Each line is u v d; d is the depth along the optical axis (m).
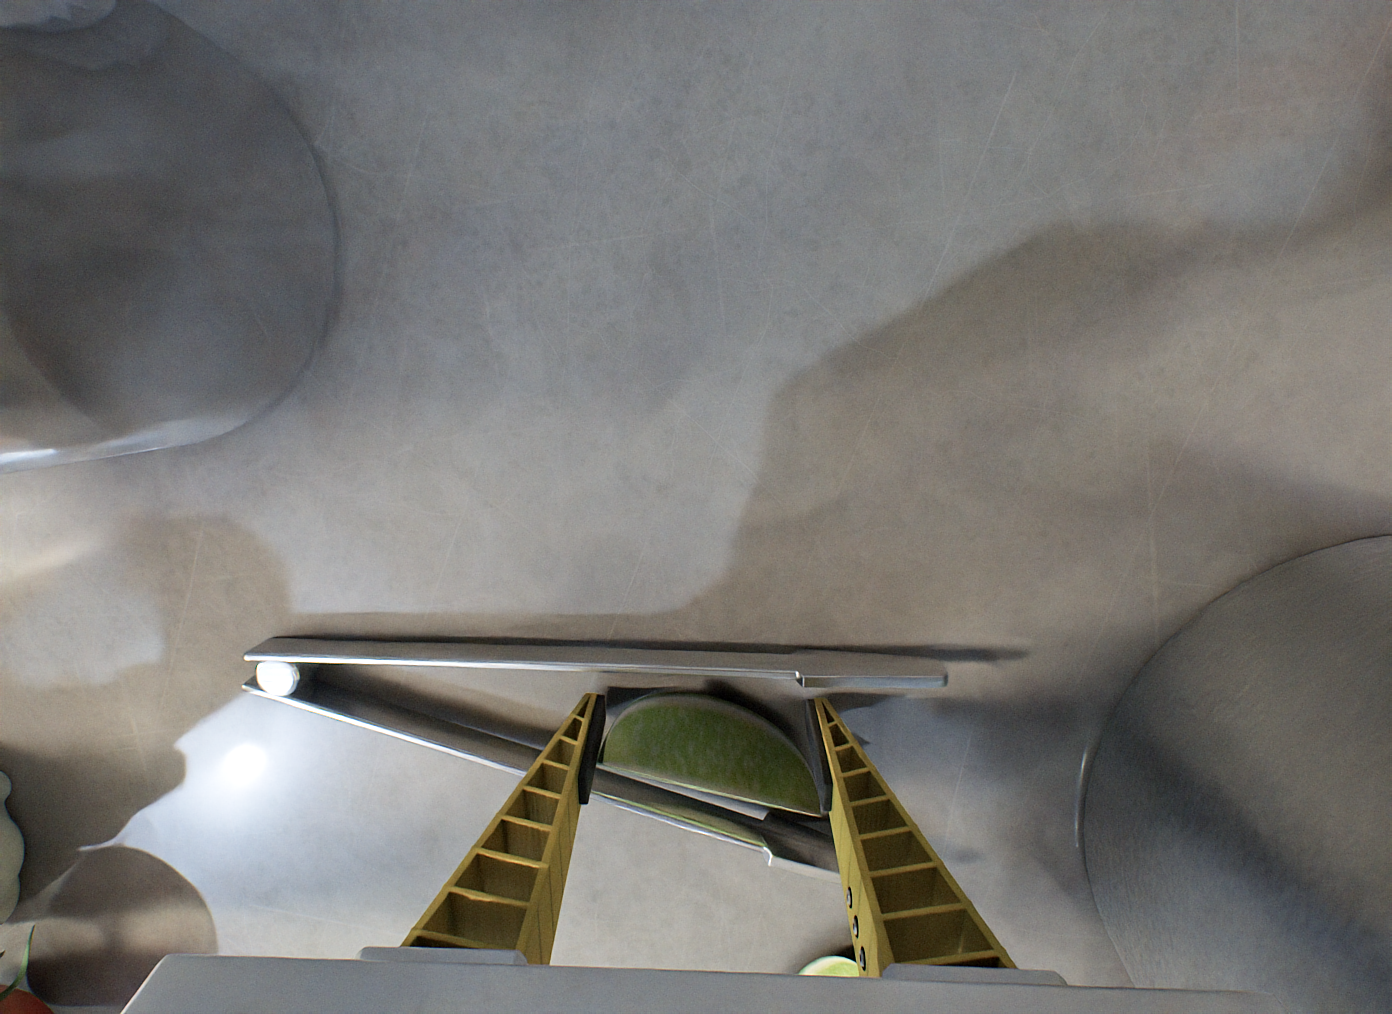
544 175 0.182
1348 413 0.184
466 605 0.201
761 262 0.184
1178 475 0.188
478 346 0.190
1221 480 0.188
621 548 0.197
